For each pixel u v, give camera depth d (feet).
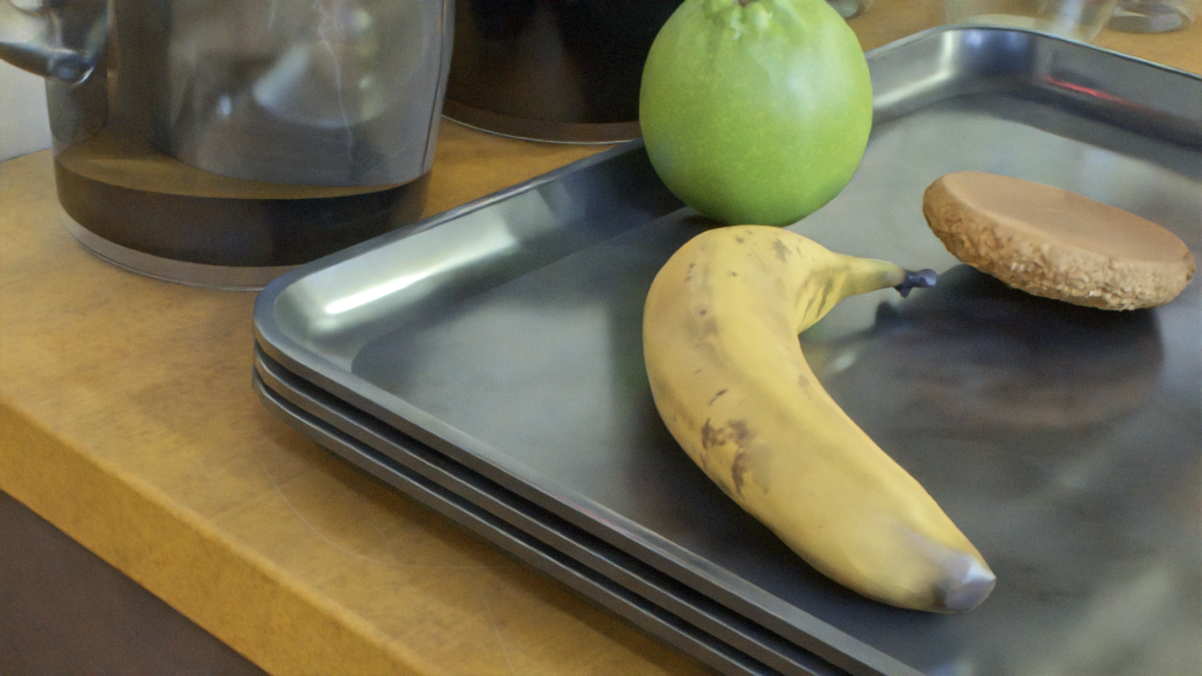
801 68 1.594
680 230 1.745
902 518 1.208
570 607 1.335
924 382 1.513
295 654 1.377
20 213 1.862
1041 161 1.916
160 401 1.560
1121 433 1.455
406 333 1.556
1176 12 2.513
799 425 1.261
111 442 1.503
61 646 1.661
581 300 1.617
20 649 1.720
